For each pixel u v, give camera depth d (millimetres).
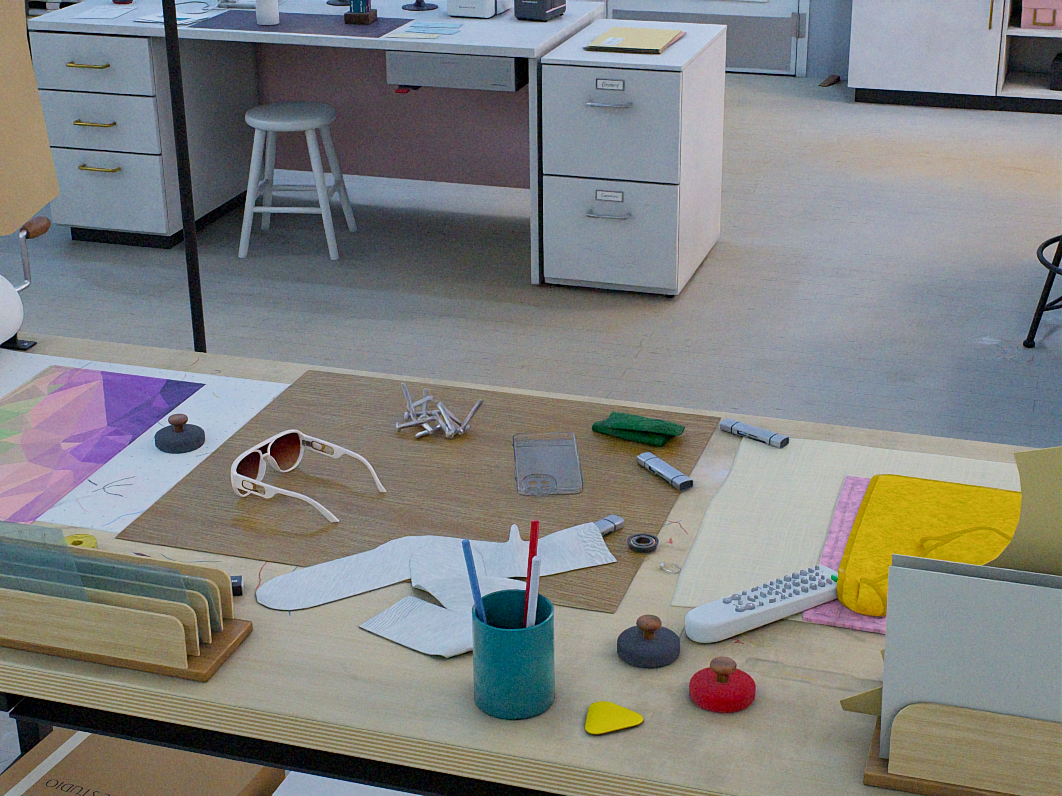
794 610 1757
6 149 3906
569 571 1856
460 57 5153
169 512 1996
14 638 1719
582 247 5263
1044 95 7272
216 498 2028
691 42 5253
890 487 2019
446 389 2321
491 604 1627
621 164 5125
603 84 5047
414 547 1905
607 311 5185
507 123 5963
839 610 1767
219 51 5898
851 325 5053
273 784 2537
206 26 5418
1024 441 4298
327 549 1908
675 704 1621
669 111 5019
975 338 4945
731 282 5410
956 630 1405
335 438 2179
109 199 5709
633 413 2240
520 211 6128
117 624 1670
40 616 1697
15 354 2458
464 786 1716
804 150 6833
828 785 1502
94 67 5495
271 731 1629
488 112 5969
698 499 2013
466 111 5993
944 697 1451
